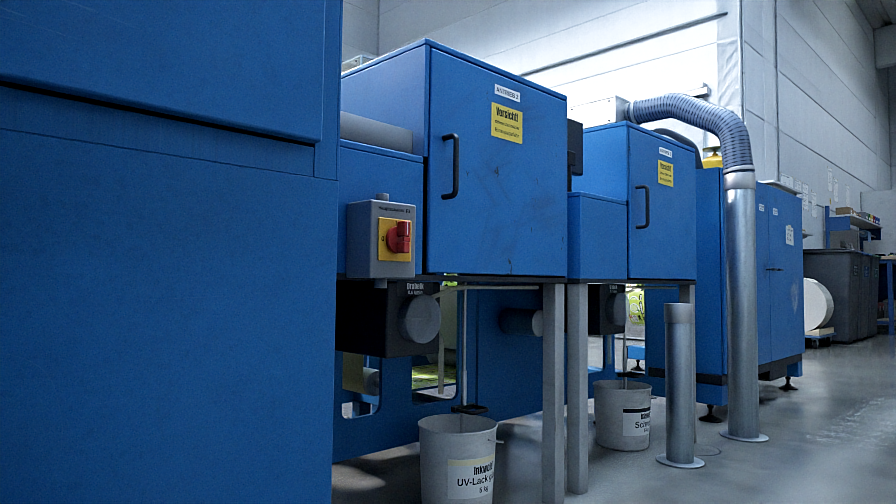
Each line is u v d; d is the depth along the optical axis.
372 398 1.957
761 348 2.579
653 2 5.740
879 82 10.108
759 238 2.607
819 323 5.064
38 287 0.414
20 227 0.408
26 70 0.398
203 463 0.492
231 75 0.501
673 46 5.572
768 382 3.271
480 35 7.393
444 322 1.870
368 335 1.184
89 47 0.426
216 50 0.493
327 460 0.578
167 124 0.481
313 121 0.558
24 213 0.410
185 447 0.482
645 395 1.910
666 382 1.797
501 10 7.160
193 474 0.486
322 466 0.573
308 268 0.569
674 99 2.288
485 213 1.252
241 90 0.507
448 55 1.187
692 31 5.448
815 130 6.919
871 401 2.766
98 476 0.437
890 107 10.657
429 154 1.145
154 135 0.473
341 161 0.998
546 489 1.434
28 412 0.408
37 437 0.411
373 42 8.858
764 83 5.610
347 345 1.235
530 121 1.376
